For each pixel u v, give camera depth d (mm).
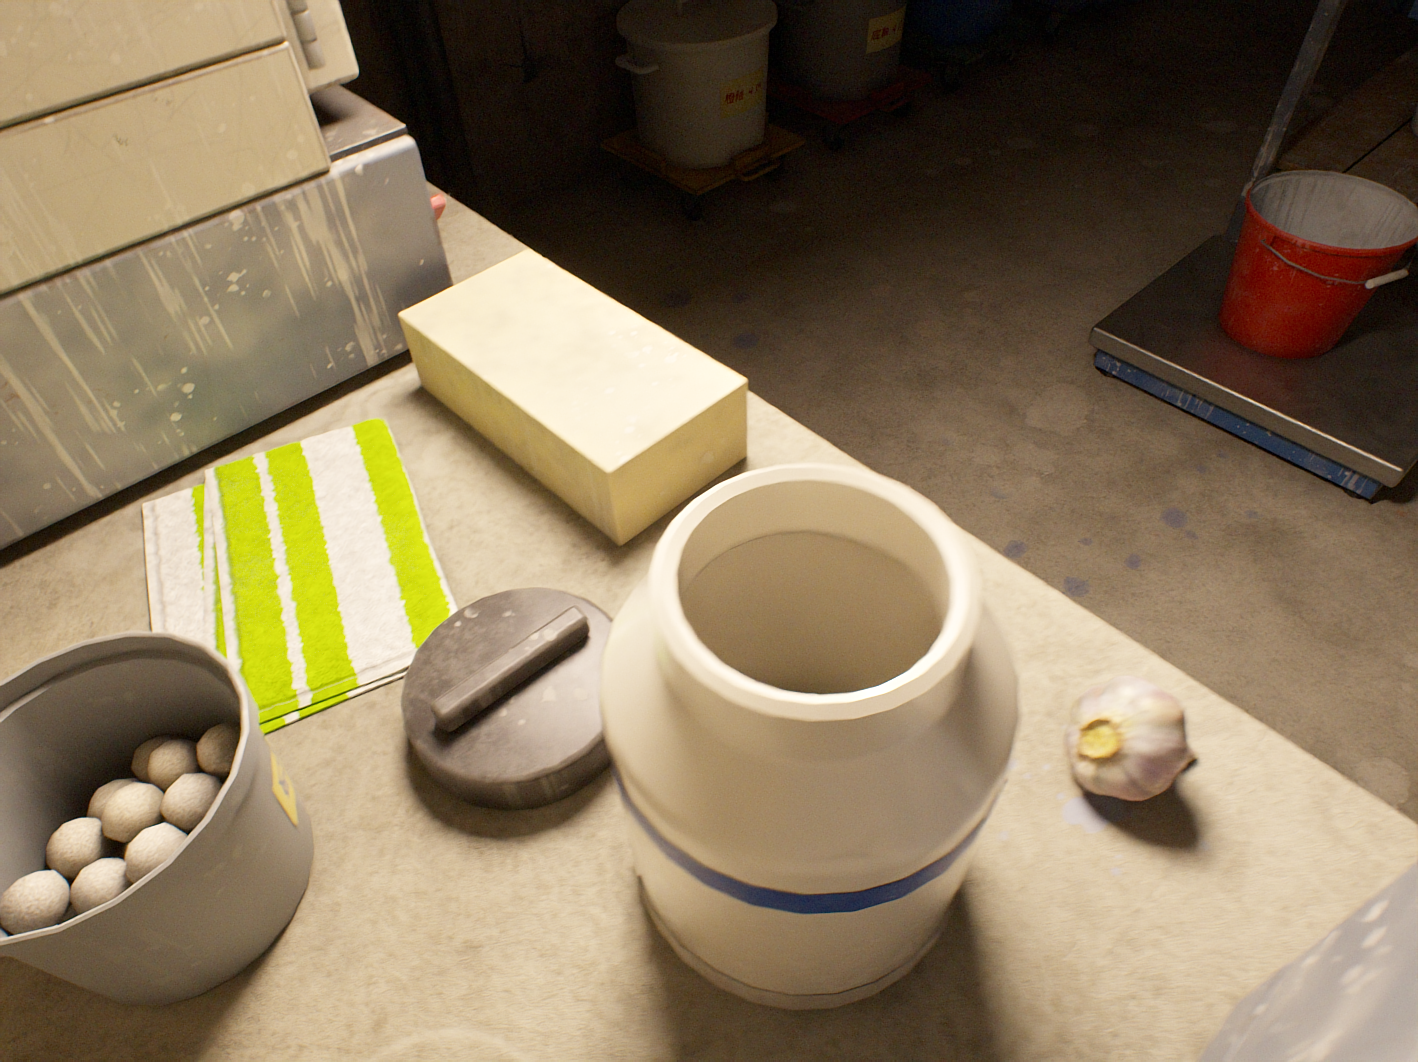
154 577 568
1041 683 494
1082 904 415
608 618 500
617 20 2297
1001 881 424
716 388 575
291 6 550
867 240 2394
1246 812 441
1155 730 416
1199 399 1828
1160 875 422
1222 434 1841
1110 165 2606
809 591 408
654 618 292
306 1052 388
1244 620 1534
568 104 2553
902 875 292
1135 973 395
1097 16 3346
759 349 2098
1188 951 400
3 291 505
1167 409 1899
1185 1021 381
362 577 557
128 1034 395
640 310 2224
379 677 511
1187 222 2384
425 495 613
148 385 584
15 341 521
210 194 550
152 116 509
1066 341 2068
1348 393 1728
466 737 453
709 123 2338
